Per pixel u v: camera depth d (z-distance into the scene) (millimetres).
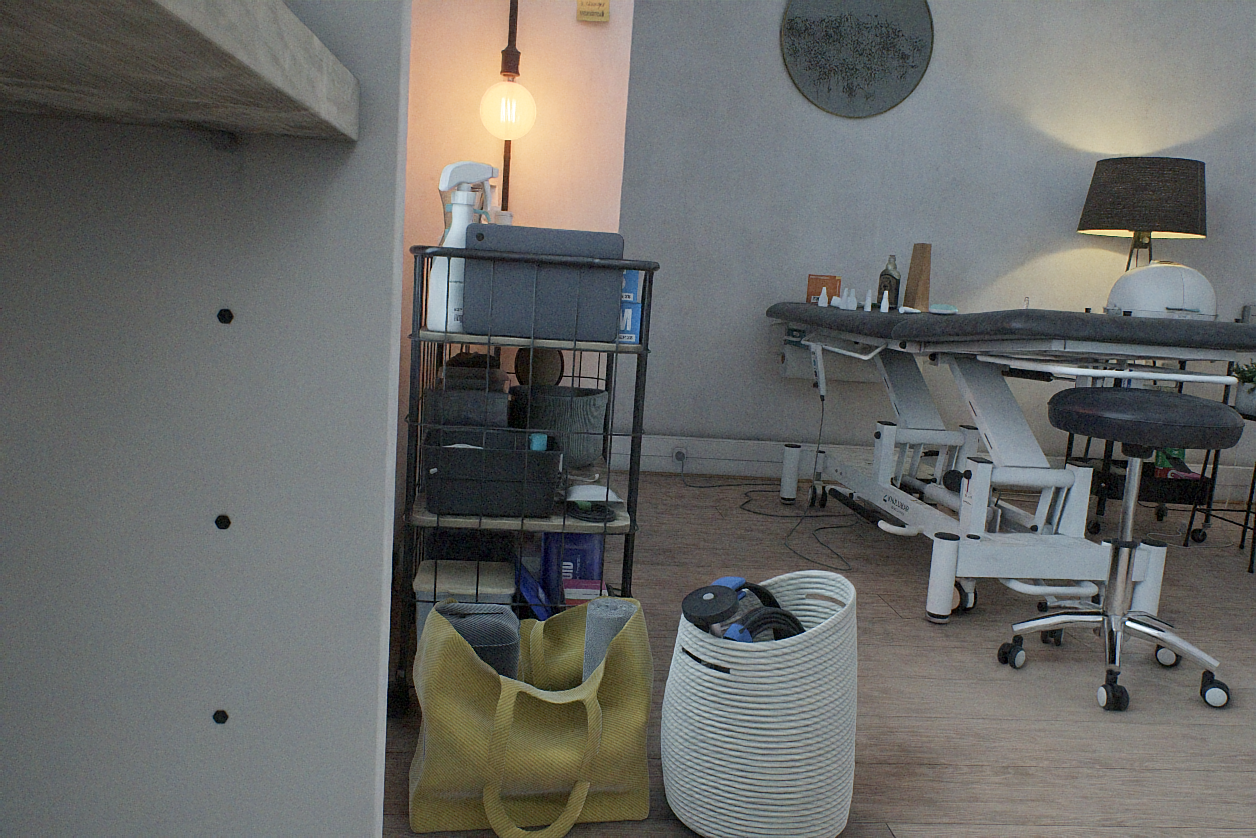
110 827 331
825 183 4091
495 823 1420
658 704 1933
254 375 314
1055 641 2401
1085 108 4139
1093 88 4130
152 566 320
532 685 1598
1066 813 1627
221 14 171
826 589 1674
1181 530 3748
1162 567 2578
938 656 2293
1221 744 1928
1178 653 2143
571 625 1647
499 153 2463
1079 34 4093
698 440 4153
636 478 1798
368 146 307
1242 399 3279
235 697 328
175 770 330
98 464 314
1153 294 3509
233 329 311
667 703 1453
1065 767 1789
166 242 306
